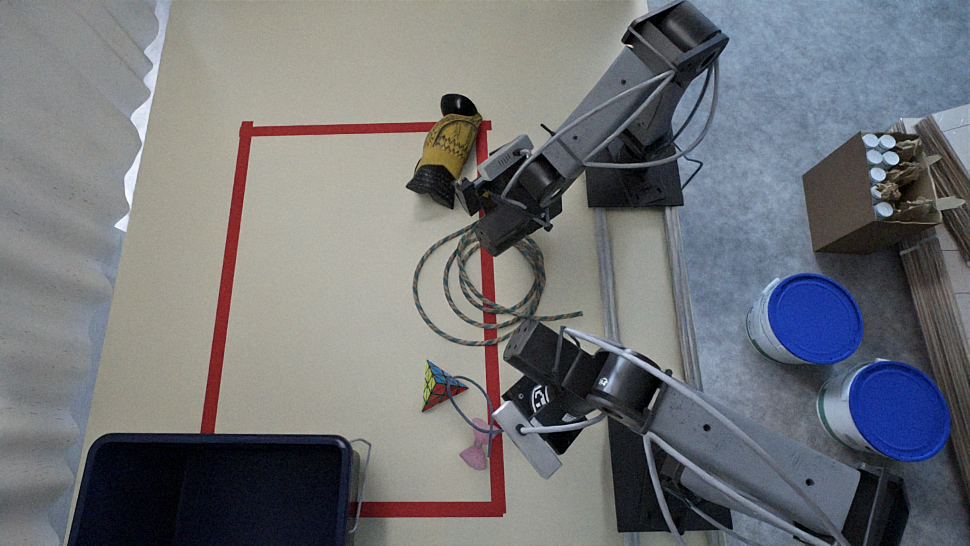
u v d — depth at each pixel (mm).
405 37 1126
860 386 1567
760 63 2151
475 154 1042
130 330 926
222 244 977
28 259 772
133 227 985
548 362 540
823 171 1869
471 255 977
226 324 931
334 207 1003
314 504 841
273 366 910
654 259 979
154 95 1074
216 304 942
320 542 824
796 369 1771
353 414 887
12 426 750
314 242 981
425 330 932
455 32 1132
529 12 1151
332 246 979
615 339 911
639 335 935
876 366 1586
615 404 513
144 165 1025
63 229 856
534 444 551
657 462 814
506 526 837
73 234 877
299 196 1009
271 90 1081
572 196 1016
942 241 1701
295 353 917
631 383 482
